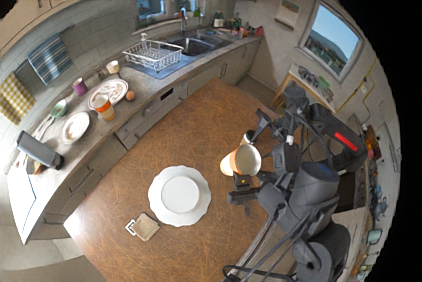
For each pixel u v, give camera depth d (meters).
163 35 0.936
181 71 0.708
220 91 0.806
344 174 0.822
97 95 0.641
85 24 0.427
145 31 0.796
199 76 0.892
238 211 0.523
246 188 0.222
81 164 0.515
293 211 0.124
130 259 0.448
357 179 0.546
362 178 0.460
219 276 0.411
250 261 0.412
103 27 0.537
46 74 0.432
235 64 1.263
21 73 0.297
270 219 0.482
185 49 1.084
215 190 0.564
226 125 0.695
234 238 0.478
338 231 0.063
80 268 0.667
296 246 0.100
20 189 0.423
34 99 0.454
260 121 0.327
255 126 0.694
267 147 0.641
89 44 0.567
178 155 0.631
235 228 0.495
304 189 0.109
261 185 0.205
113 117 0.569
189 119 0.712
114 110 0.594
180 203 0.525
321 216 0.082
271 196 0.182
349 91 0.673
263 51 1.521
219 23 1.158
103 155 0.652
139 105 0.602
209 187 0.570
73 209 0.656
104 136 0.544
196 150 0.639
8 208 0.498
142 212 0.526
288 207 0.136
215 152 0.634
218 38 0.992
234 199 0.211
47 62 0.387
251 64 1.803
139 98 0.619
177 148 0.645
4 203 0.448
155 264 0.443
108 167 0.748
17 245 0.455
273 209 0.169
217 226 0.503
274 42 1.248
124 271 0.422
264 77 1.903
